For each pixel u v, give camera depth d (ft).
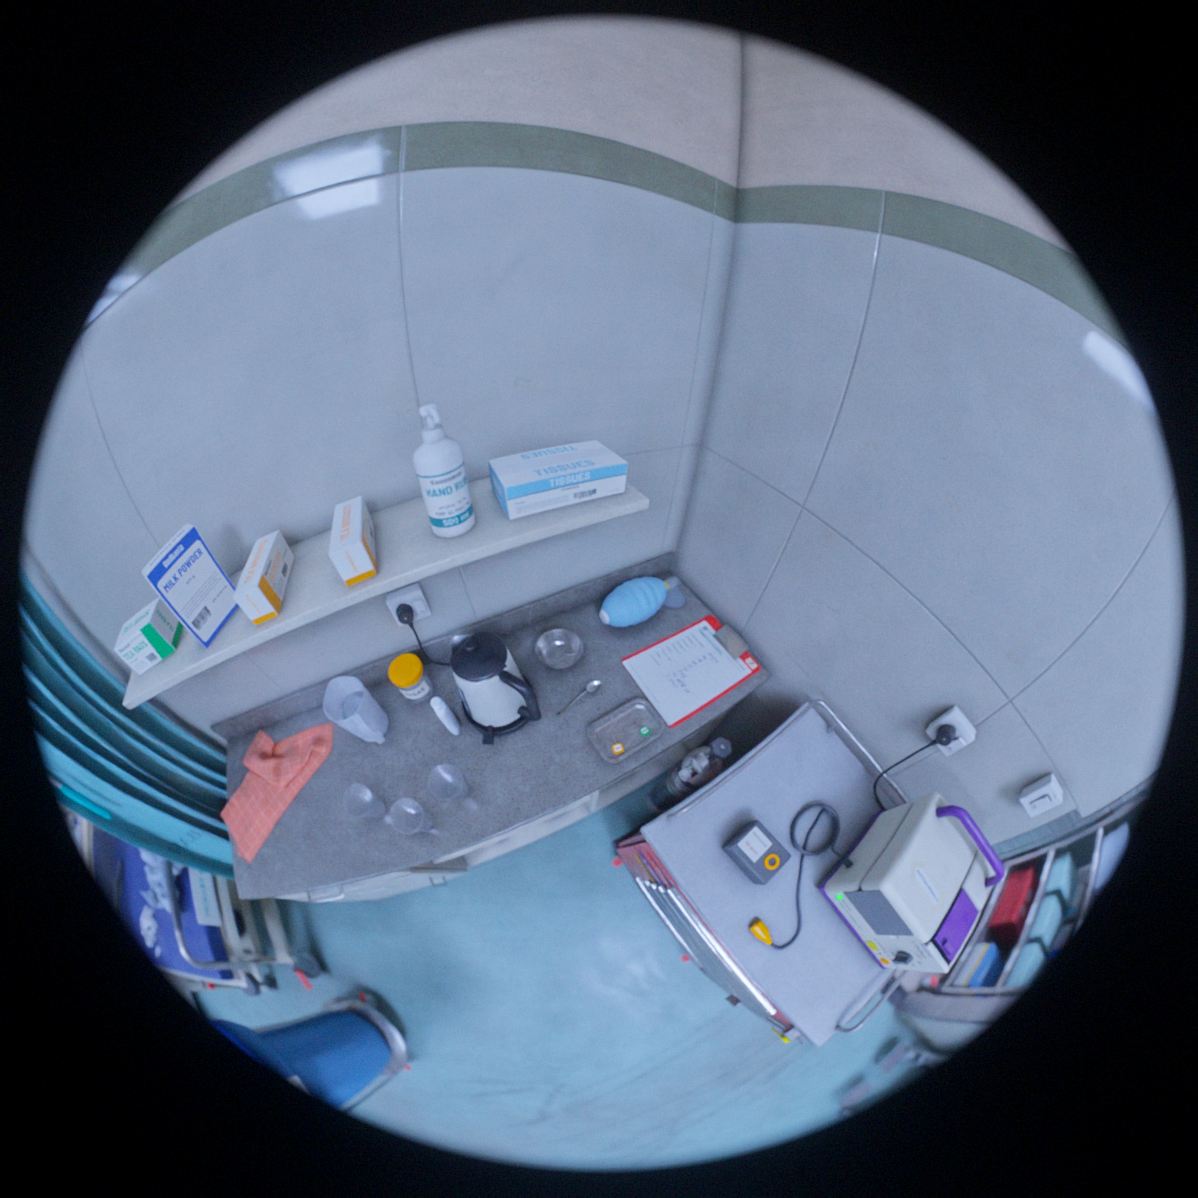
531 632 3.103
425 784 2.047
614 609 2.965
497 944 2.769
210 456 0.908
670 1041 1.702
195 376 0.613
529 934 2.936
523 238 1.103
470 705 2.183
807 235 1.059
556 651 2.957
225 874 1.071
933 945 0.556
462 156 0.600
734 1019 1.862
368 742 2.195
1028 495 0.733
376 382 1.294
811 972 0.936
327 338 0.990
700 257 1.526
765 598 2.751
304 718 2.213
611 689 2.735
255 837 1.338
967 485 1.049
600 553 3.083
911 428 1.229
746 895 1.411
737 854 1.497
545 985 2.389
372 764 2.076
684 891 1.490
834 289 1.173
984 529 1.026
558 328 1.583
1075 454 0.407
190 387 0.623
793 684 2.718
